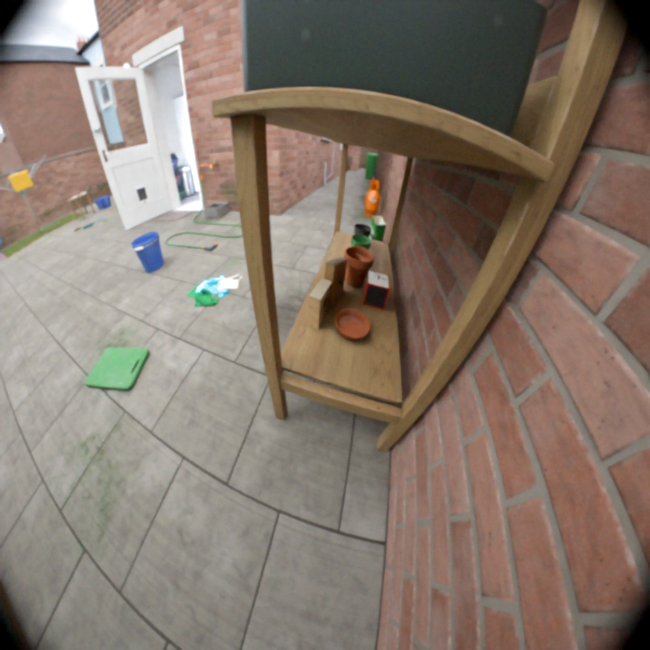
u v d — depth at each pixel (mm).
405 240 1128
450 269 512
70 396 649
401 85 159
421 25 118
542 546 116
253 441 717
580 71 75
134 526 434
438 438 417
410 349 765
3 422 426
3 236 2340
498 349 277
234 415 777
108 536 385
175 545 439
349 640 340
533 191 165
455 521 274
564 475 121
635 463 59
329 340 710
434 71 140
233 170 2307
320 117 236
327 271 731
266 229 340
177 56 1559
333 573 459
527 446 182
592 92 78
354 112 179
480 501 233
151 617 294
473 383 336
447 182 567
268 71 177
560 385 153
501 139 142
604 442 89
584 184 124
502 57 107
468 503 259
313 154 3328
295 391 620
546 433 157
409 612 283
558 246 168
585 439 110
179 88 2638
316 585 435
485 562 180
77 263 1603
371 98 165
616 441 78
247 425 758
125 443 600
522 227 193
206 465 628
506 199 279
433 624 212
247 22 143
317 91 172
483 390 300
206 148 2171
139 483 525
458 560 229
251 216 306
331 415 824
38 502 337
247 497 585
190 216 2579
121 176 1940
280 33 149
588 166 115
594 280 119
